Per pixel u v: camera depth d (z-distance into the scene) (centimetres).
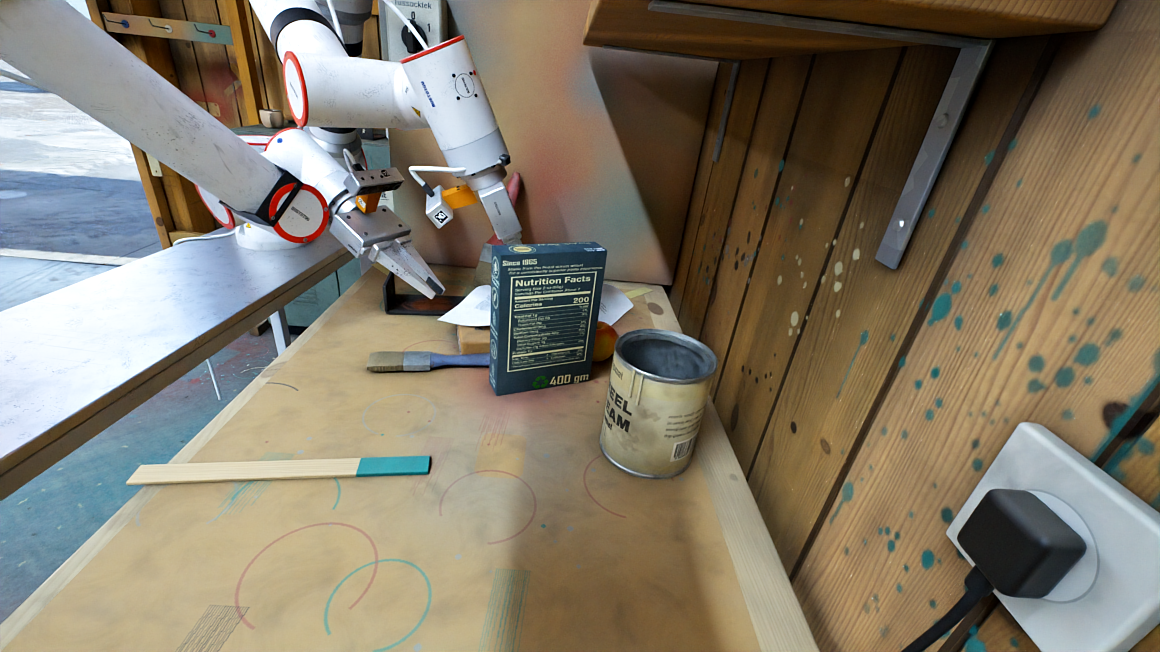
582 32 82.5
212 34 204.9
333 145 103.2
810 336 48.2
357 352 69.6
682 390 47.7
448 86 55.4
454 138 58.6
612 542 45.4
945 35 29.3
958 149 32.0
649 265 102.5
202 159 54.9
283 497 46.2
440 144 60.4
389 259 73.8
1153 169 21.3
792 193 54.7
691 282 90.9
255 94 216.3
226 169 57.0
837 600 40.5
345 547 42.2
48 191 395.7
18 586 121.2
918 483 33.0
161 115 50.5
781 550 50.2
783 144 57.7
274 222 62.6
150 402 185.6
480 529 45.2
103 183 430.4
